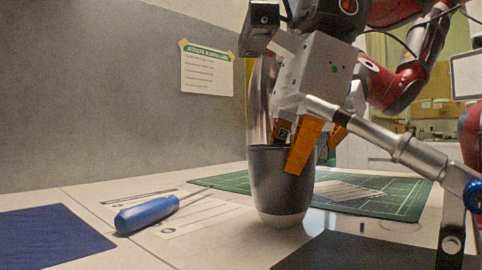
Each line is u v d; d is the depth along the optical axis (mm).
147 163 668
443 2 550
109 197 436
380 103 524
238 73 926
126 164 624
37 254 209
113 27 591
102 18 569
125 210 278
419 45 526
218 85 852
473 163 693
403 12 354
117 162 607
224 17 893
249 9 248
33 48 461
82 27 535
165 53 704
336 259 201
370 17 370
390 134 177
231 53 896
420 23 543
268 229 294
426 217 297
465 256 177
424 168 158
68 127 522
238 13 947
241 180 572
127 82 624
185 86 755
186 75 757
